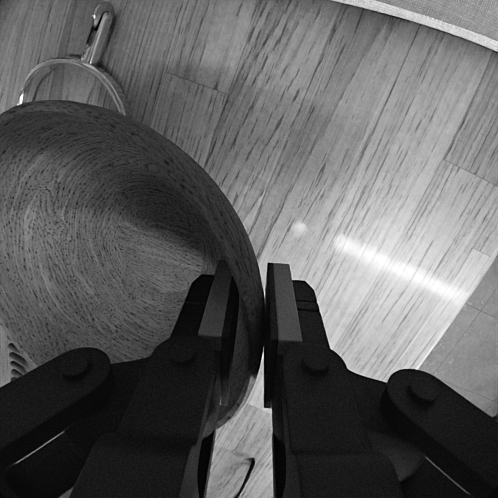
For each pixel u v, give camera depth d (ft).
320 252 0.611
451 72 0.473
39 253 0.418
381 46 0.487
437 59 0.472
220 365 0.211
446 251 0.557
